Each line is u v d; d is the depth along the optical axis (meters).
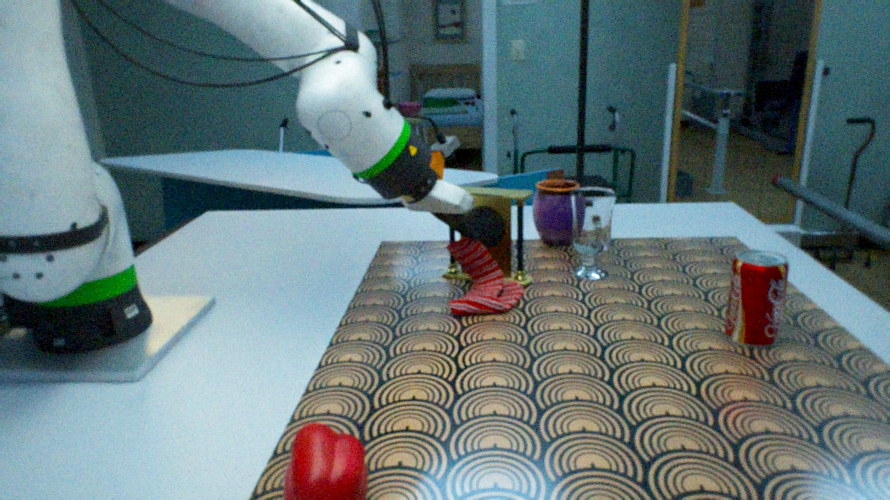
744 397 0.756
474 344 0.907
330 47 0.894
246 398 0.797
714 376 0.803
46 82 0.671
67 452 0.704
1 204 0.670
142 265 1.288
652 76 3.725
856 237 1.684
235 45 3.850
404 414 0.746
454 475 0.641
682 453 0.661
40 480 0.660
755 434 0.687
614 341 0.901
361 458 0.581
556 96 3.801
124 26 3.865
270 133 4.003
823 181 3.839
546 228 1.276
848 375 0.794
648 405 0.747
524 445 0.683
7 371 0.853
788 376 0.797
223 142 4.044
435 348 0.900
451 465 0.656
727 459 0.650
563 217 1.259
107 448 0.709
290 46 0.901
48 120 0.675
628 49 3.689
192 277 1.213
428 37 8.234
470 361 0.861
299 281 1.174
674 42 3.658
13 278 0.694
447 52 8.274
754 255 0.871
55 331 0.893
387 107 0.870
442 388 0.798
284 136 4.002
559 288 1.092
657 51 3.680
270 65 3.872
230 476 0.656
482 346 0.901
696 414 0.726
